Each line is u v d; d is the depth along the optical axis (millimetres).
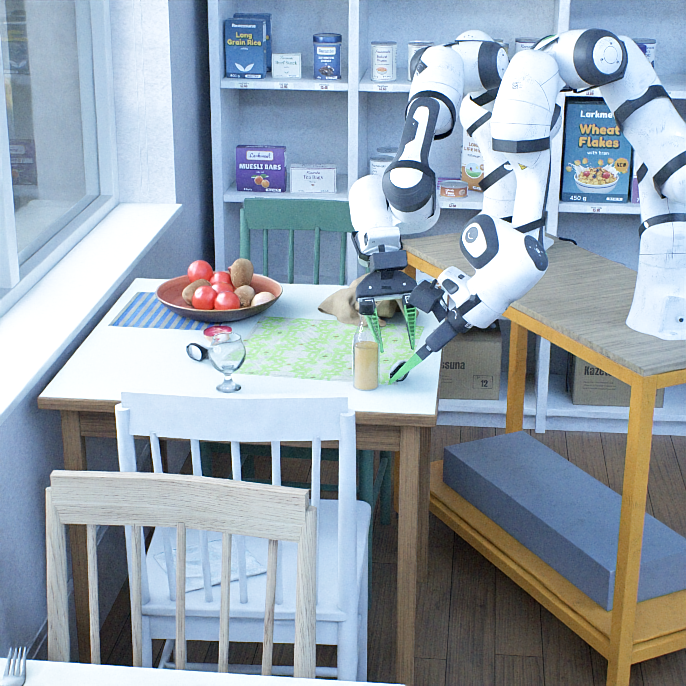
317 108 4275
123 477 1933
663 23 4076
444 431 4253
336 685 1687
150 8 3638
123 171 3802
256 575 2514
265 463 4029
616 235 4313
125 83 3716
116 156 3779
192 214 4046
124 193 3824
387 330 2911
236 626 2429
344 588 2375
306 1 4165
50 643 2001
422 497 3303
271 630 1955
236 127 4263
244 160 4090
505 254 2462
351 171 4018
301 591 1921
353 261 4113
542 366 4164
